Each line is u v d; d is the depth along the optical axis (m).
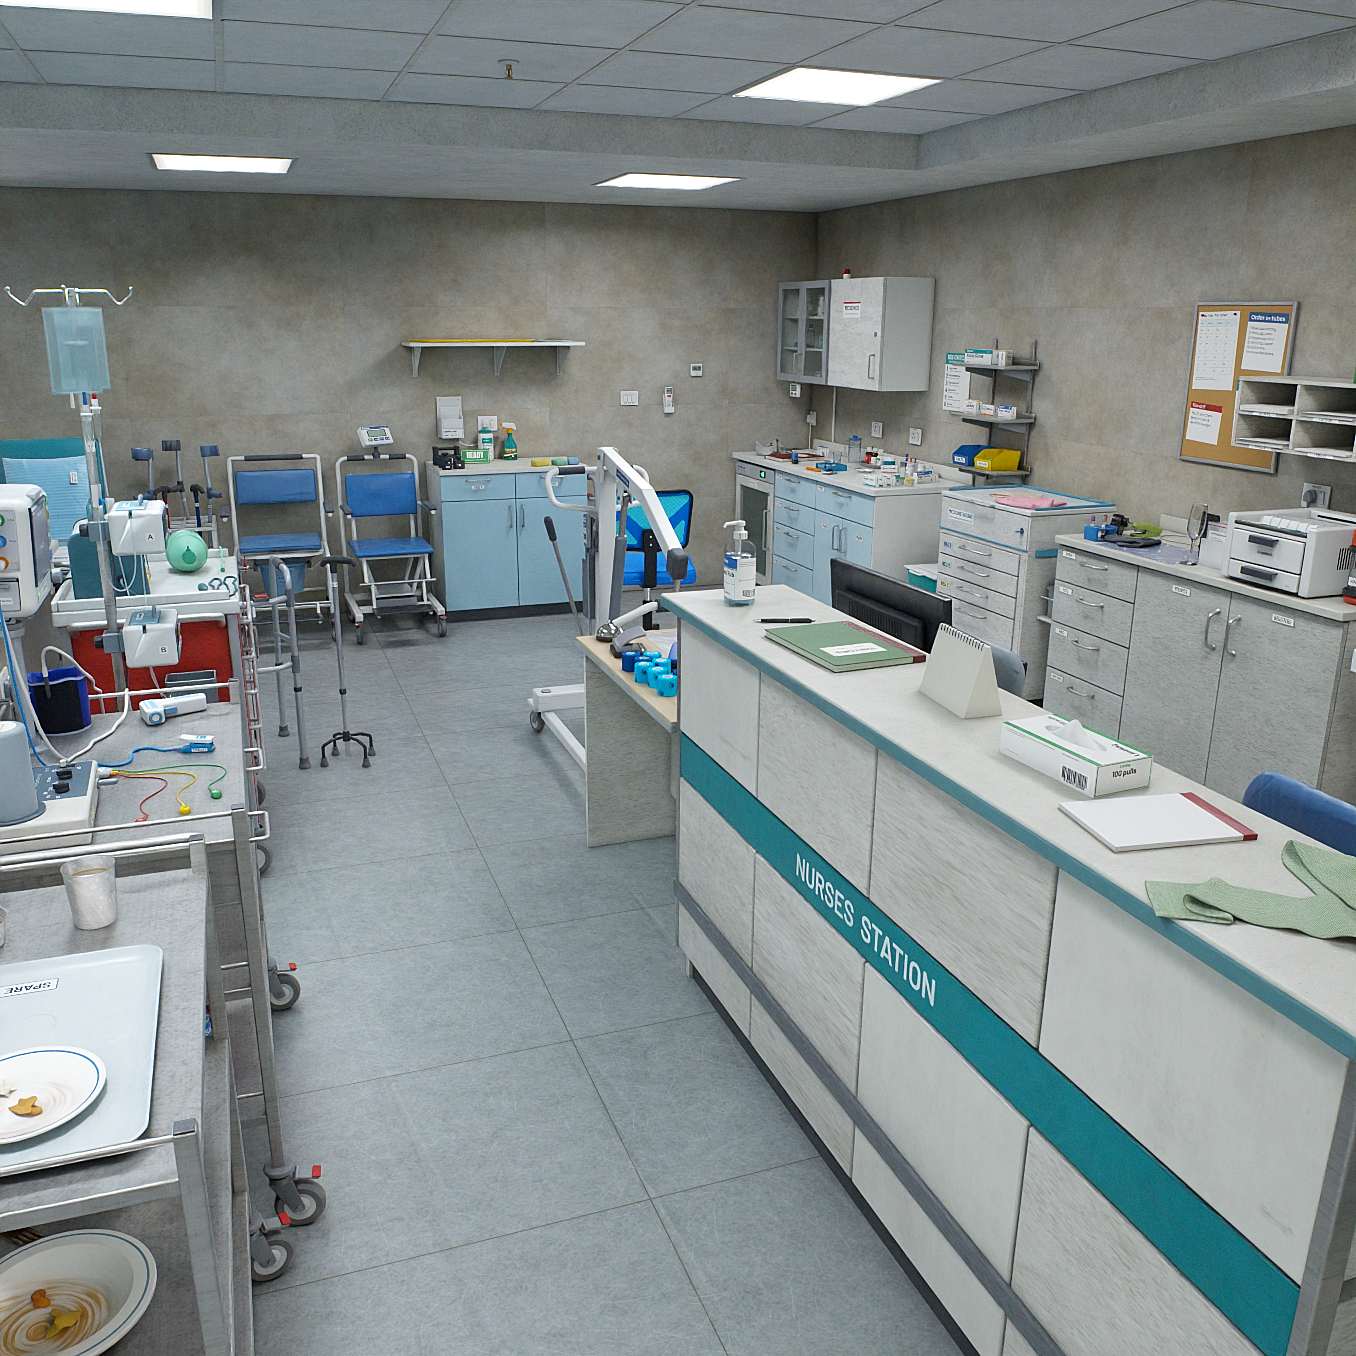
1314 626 3.695
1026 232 5.657
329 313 6.762
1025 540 5.023
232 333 6.616
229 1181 1.704
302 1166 2.518
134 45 3.612
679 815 3.109
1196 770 4.230
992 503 5.205
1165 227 4.819
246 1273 1.947
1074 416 5.464
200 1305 1.297
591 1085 2.797
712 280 7.480
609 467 4.671
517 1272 2.241
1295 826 2.302
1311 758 3.752
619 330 7.364
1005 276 5.843
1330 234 4.096
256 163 5.227
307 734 5.139
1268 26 3.293
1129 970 1.505
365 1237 2.323
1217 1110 1.380
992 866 1.775
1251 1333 1.359
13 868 1.852
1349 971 1.245
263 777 4.656
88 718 2.652
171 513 6.761
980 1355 2.008
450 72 4.048
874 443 7.204
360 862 3.936
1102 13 3.192
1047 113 4.538
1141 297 4.987
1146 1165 1.509
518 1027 3.026
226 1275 1.533
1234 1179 1.363
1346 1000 1.191
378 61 3.866
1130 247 5.018
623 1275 2.236
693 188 6.236
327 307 6.750
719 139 5.071
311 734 5.139
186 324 6.523
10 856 1.921
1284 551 3.774
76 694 2.608
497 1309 2.155
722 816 2.837
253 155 4.974
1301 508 4.081
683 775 3.058
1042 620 5.096
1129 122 4.136
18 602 2.307
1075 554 4.741
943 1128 1.980
